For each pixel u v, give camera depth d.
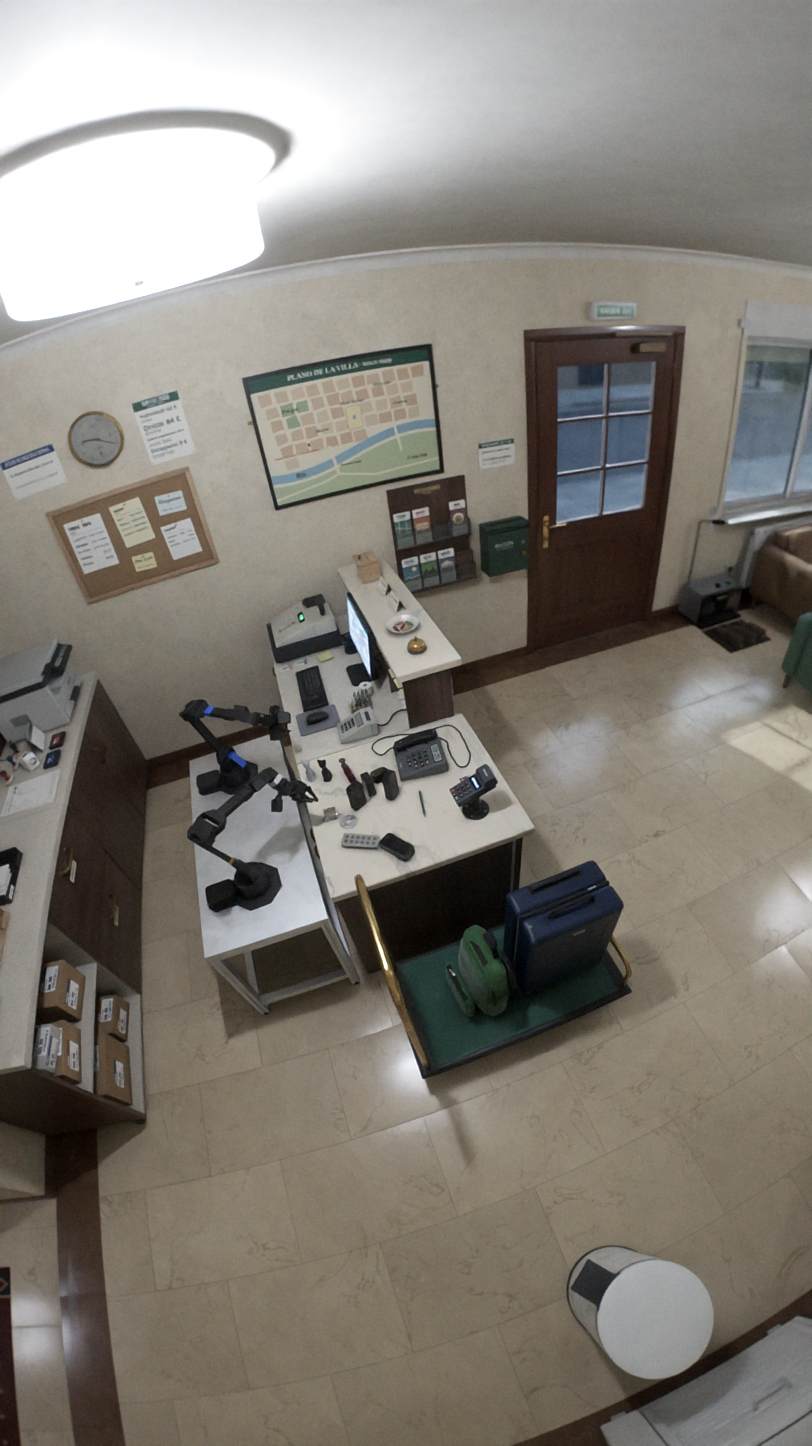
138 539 2.621
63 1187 1.666
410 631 2.387
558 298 2.415
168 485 2.501
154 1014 2.263
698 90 0.448
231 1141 1.820
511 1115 1.797
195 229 0.587
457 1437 0.988
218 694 3.406
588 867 1.789
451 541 3.205
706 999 1.990
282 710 3.645
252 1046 2.122
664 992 2.052
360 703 2.538
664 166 0.831
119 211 0.520
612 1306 0.923
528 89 0.493
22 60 0.241
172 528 2.647
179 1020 2.234
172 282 0.854
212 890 1.939
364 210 1.189
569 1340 1.180
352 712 2.519
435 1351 1.210
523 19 0.319
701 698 3.380
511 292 2.346
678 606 4.154
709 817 2.678
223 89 0.407
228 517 2.722
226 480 2.594
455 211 1.329
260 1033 2.164
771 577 3.737
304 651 2.947
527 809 2.914
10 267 0.557
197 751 3.629
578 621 3.942
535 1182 1.599
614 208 1.321
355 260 2.057
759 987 1.972
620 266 2.353
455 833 1.941
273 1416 1.063
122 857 2.611
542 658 3.934
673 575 3.931
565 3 0.285
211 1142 1.819
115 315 1.918
